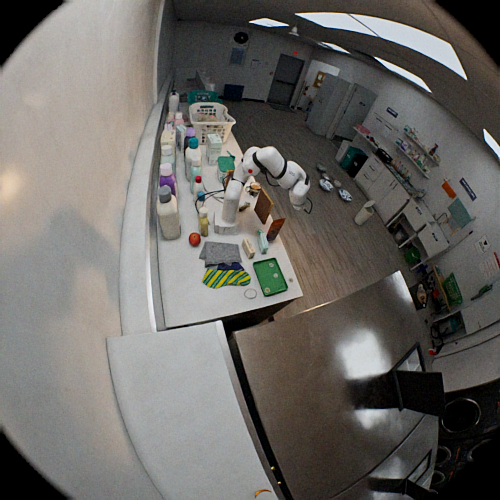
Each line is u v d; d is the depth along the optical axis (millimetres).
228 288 916
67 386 166
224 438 331
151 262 710
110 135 537
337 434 362
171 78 2356
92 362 288
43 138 165
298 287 997
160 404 349
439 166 2103
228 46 3493
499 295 927
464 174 1618
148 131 1171
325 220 2841
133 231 729
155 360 410
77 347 253
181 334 465
